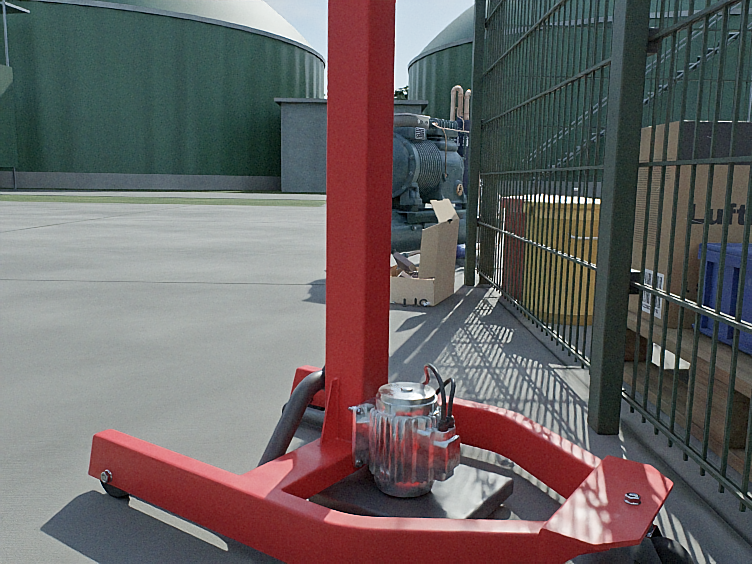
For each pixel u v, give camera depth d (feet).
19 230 17.243
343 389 2.983
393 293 7.937
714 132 2.927
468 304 7.974
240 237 16.357
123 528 2.775
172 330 6.357
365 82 2.737
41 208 28.461
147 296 8.126
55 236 15.756
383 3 2.765
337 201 2.885
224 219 23.230
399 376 4.996
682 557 2.321
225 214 26.368
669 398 4.362
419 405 2.752
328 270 2.956
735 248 4.269
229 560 2.557
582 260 4.744
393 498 2.821
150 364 5.197
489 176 8.548
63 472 3.287
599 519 2.295
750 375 3.478
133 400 4.358
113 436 3.018
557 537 2.206
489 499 2.840
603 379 3.849
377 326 2.964
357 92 2.763
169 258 11.924
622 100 3.619
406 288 7.873
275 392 4.572
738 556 2.647
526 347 5.944
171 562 2.537
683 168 4.429
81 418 4.019
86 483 3.174
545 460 3.079
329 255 2.943
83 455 3.490
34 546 2.629
